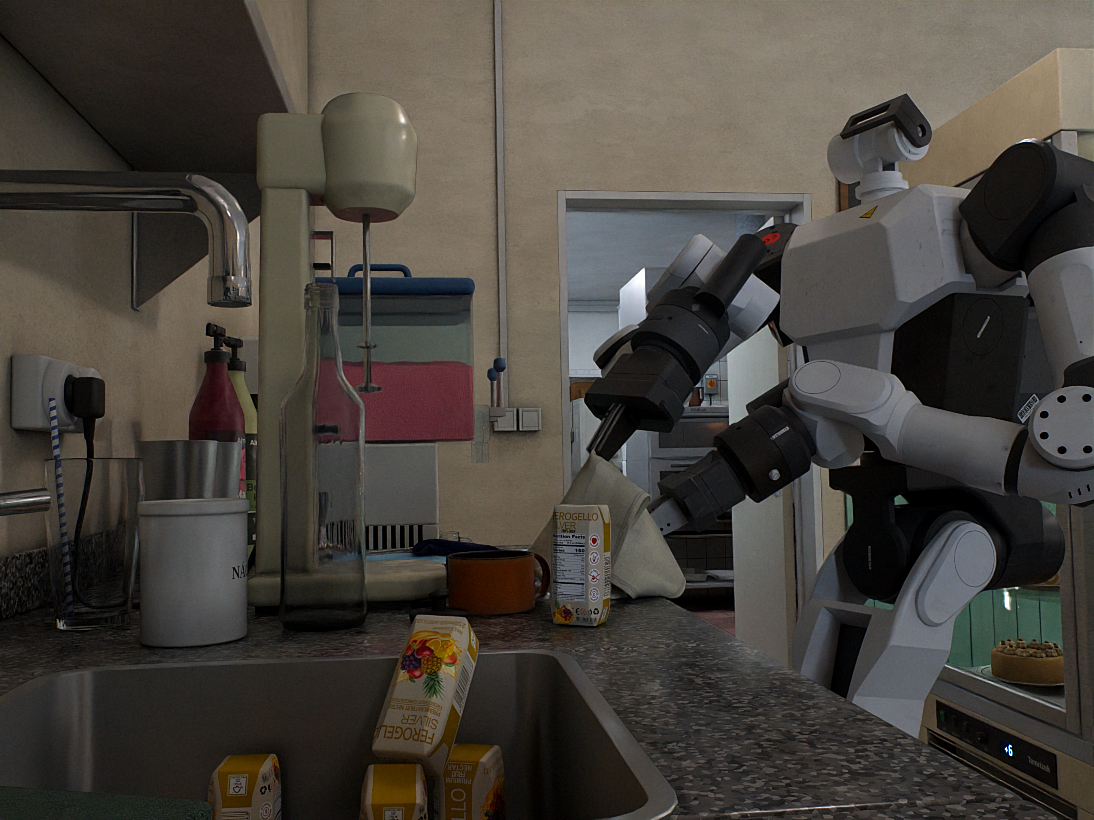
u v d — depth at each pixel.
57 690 0.655
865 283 1.127
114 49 0.994
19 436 0.990
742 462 1.040
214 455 1.120
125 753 0.674
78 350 1.161
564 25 3.651
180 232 1.400
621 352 1.265
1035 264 0.984
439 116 3.574
